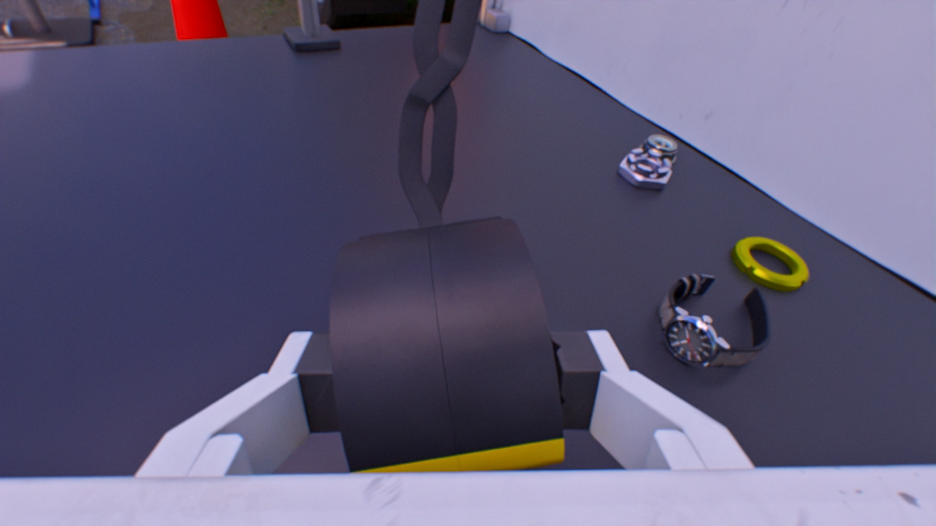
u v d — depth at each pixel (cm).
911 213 34.8
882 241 36.9
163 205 32.9
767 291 33.5
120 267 28.3
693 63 46.5
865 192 36.9
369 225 33.8
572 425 10.0
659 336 29.1
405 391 8.3
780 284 33.3
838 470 6.2
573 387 9.5
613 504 5.6
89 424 21.3
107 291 26.9
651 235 36.8
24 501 5.6
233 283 28.4
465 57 12.5
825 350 29.9
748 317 31.3
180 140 39.1
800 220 40.9
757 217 40.5
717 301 32.1
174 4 176.0
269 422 8.7
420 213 13.4
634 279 32.8
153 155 37.1
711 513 5.5
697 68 46.3
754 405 26.2
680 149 48.3
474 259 9.4
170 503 5.6
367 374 8.3
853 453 24.7
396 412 8.3
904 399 27.7
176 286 27.7
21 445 20.3
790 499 5.7
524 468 9.0
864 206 37.2
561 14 60.0
